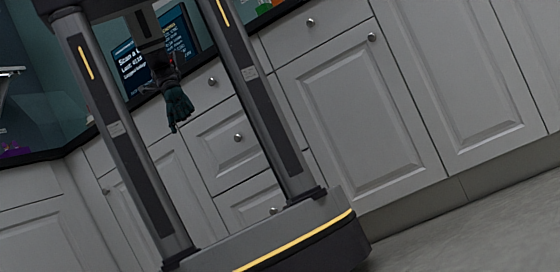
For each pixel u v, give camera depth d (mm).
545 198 1556
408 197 2171
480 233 1475
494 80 1921
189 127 2130
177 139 2152
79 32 1264
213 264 1364
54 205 2130
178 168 2191
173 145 2161
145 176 1334
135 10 1634
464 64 1919
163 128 2149
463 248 1386
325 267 1492
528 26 1863
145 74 2581
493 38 1882
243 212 2189
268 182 2138
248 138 2105
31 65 2860
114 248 2334
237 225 2207
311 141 2069
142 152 1338
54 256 2060
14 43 2791
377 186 2084
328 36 1959
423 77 1953
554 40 1856
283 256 1416
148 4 1642
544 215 1352
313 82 2011
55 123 2911
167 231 1356
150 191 1339
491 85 1924
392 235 2189
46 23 1281
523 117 1936
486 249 1270
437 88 1956
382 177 2067
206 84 2074
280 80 2027
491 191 2118
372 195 2088
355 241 1617
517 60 1890
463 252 1343
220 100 2082
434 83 1954
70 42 1254
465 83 1935
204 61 2031
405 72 1954
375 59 1958
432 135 1998
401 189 2066
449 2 1872
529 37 1871
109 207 2284
